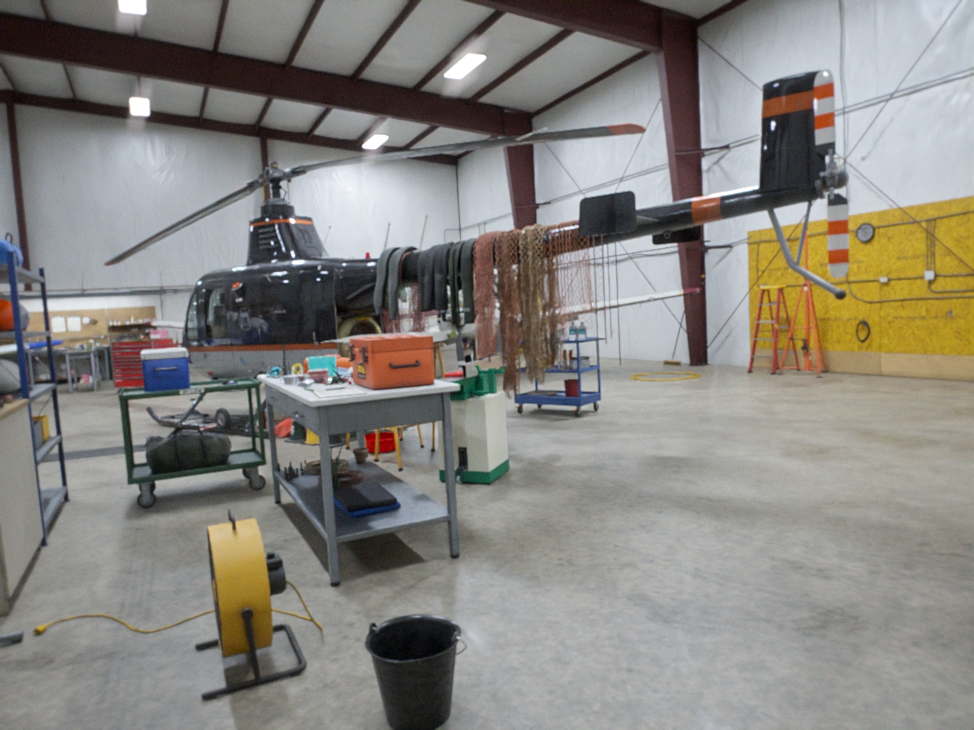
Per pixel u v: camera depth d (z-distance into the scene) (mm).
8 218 16923
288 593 3130
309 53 14217
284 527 4140
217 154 19083
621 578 3094
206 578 3366
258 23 12818
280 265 7751
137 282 18333
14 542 3222
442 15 12375
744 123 11645
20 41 12614
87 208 17704
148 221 18385
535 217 17880
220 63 14237
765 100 4832
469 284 6497
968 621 2491
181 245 18774
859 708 2014
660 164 13643
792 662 2296
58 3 12108
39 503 3981
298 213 20182
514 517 4094
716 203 5108
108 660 2568
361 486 3834
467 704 2164
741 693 2134
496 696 2201
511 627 2677
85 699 2298
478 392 4908
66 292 17350
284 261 7803
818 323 10610
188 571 3475
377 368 3286
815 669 2243
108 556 3766
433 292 6793
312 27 12999
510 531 3840
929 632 2432
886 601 2699
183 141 18655
